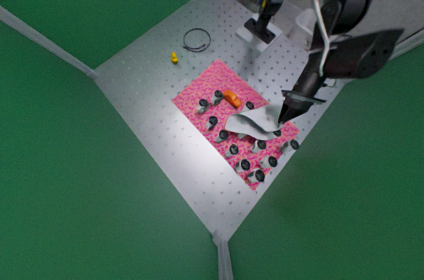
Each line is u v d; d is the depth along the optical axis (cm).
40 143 16.5
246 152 42.4
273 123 39.4
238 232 34.9
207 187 39.7
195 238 28.7
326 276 15.1
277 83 49.6
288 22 165.7
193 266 22.3
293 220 24.1
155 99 48.0
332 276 14.7
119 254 14.7
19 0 30.3
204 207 38.3
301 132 44.3
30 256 9.8
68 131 21.7
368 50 16.9
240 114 40.3
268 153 42.3
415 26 103.3
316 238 18.8
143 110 46.8
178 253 21.7
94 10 40.6
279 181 37.0
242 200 38.7
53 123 20.4
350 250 15.1
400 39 112.8
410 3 98.7
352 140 26.7
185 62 52.5
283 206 28.7
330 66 21.8
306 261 17.7
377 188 17.3
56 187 14.4
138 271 15.0
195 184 40.0
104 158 23.9
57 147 18.0
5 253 9.1
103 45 48.5
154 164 39.4
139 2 47.8
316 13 17.8
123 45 53.7
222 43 55.1
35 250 10.2
